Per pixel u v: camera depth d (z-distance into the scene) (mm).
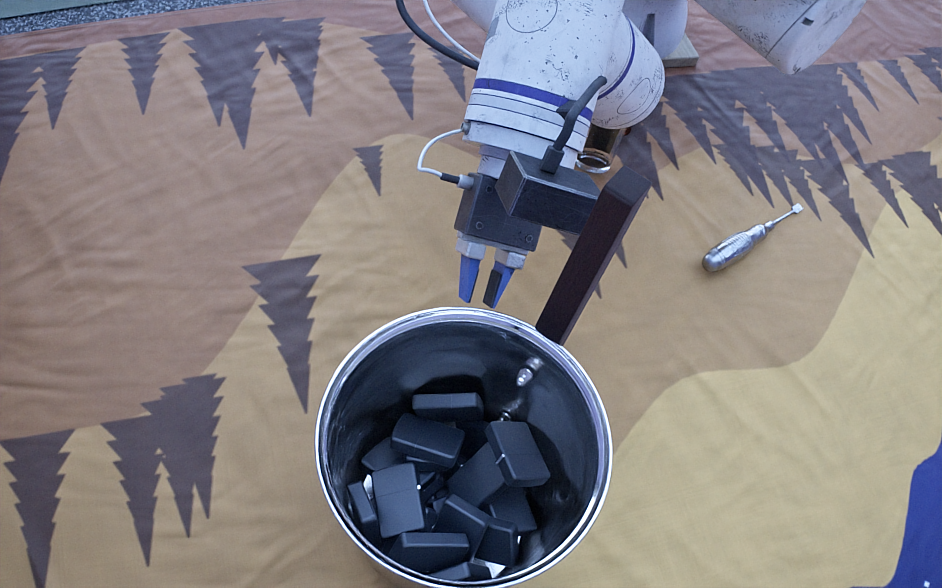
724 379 769
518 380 569
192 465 655
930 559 691
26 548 595
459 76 945
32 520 608
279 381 708
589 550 662
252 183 821
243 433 677
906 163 980
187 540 621
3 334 692
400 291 775
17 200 772
